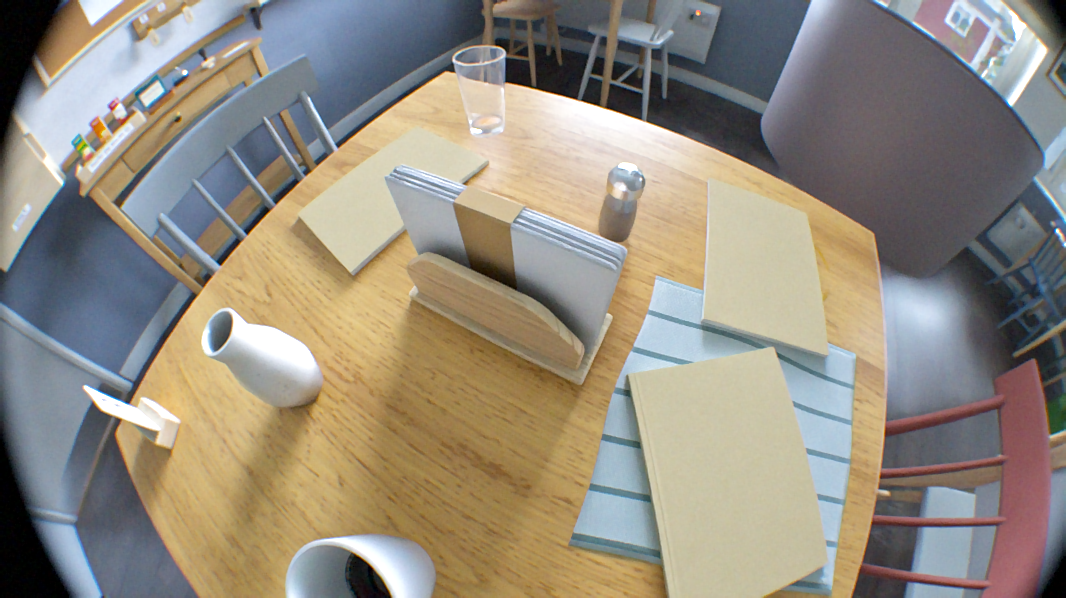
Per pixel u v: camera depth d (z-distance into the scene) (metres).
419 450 0.241
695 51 1.809
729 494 0.221
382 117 0.474
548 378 0.276
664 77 1.795
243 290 0.305
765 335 0.293
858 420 0.253
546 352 0.264
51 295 0.395
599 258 0.178
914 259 0.543
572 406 0.265
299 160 1.257
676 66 2.036
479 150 0.424
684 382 0.269
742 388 0.266
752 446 0.240
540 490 0.231
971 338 1.109
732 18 1.580
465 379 0.273
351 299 0.306
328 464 0.226
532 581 0.195
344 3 1.195
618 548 0.208
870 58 0.397
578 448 0.248
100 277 0.622
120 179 0.503
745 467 0.231
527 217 0.190
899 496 0.619
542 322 0.221
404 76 1.849
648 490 0.231
